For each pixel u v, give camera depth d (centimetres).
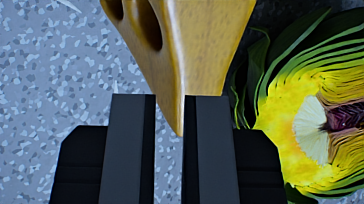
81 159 12.7
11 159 37.1
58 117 37.5
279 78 37.7
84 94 37.6
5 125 36.3
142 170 11.8
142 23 31.2
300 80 37.9
